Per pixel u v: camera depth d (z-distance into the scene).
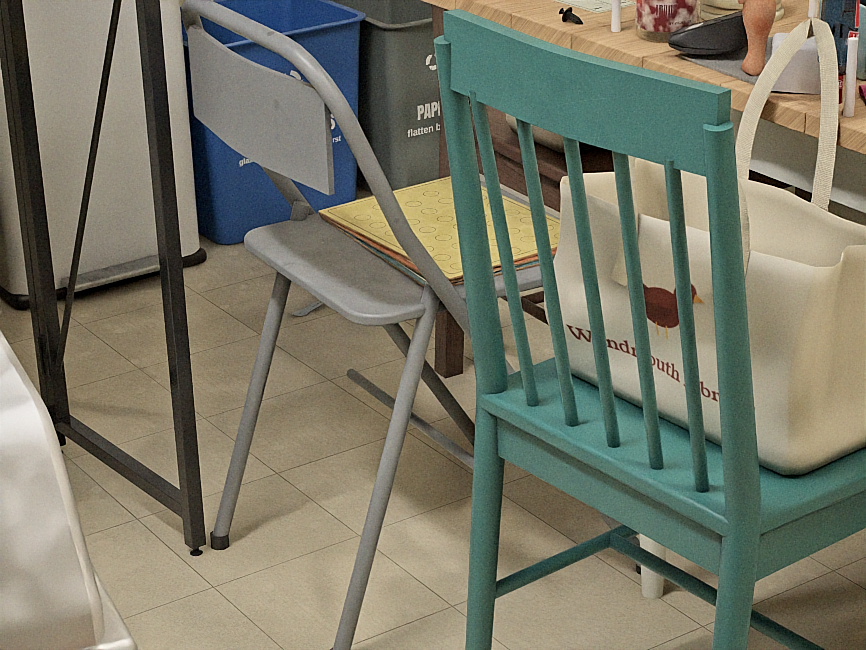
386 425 3.050
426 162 3.922
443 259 2.419
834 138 1.970
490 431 2.115
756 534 1.839
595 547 2.293
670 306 1.959
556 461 2.046
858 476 1.911
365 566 2.404
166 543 2.734
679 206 1.725
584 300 2.057
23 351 3.344
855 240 1.960
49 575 0.880
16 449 0.899
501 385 2.098
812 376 1.849
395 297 2.348
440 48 1.919
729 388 1.764
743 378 1.759
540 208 1.900
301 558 2.687
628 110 1.722
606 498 1.994
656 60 2.191
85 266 3.548
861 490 1.919
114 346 3.353
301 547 2.714
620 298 2.012
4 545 0.880
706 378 1.938
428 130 3.896
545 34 2.347
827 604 2.543
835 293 1.839
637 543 2.593
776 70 2.019
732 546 1.843
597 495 2.005
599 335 1.912
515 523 2.758
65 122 3.432
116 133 3.496
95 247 3.547
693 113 1.669
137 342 3.366
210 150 3.681
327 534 2.745
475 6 2.456
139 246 3.598
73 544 0.889
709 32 2.160
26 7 3.321
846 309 1.899
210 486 2.883
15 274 3.490
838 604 2.542
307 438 3.017
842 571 2.616
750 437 1.790
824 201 1.989
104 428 3.067
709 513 1.856
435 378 2.841
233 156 3.696
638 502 1.954
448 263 2.407
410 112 3.856
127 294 3.562
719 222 1.686
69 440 3.033
